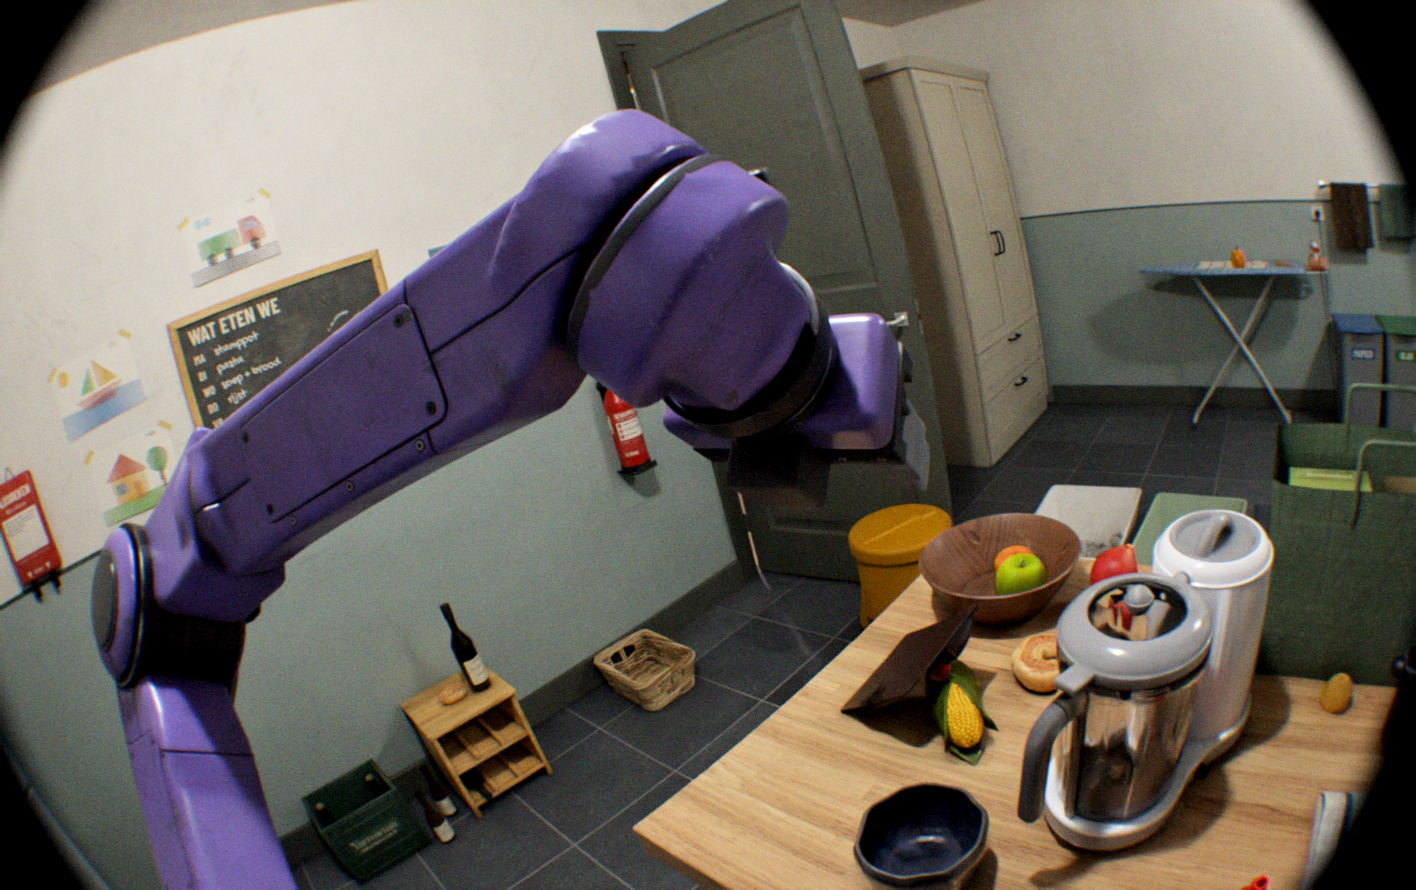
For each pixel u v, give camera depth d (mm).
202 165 1505
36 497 1183
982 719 651
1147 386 3586
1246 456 2609
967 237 3256
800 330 236
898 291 2204
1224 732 467
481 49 2094
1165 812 425
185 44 1367
